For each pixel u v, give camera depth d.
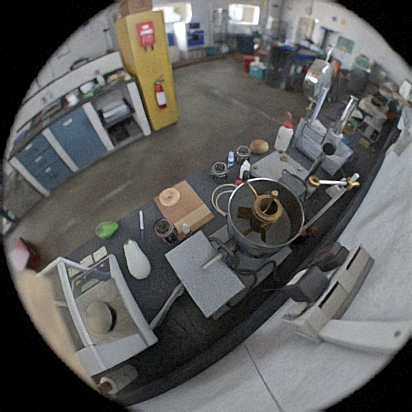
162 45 1.429
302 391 0.099
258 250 0.324
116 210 1.612
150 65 1.538
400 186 0.312
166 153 2.069
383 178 0.540
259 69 3.454
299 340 0.203
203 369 0.325
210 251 0.393
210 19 3.967
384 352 0.067
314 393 0.086
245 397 0.141
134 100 1.775
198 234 0.415
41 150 1.268
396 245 0.182
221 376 0.244
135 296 0.491
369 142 1.029
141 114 1.979
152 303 0.485
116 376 0.266
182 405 0.181
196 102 2.824
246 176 0.331
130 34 1.117
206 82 3.397
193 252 0.391
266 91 3.221
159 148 2.121
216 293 0.343
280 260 0.559
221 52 4.979
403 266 0.135
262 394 0.131
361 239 0.336
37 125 1.199
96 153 1.880
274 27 5.036
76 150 1.641
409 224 0.180
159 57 1.526
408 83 0.503
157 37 1.319
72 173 1.816
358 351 0.098
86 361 0.154
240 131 2.352
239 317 0.476
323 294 0.197
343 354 0.111
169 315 0.467
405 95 0.566
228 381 0.210
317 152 0.793
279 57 2.754
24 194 1.363
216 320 0.469
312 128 0.494
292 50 2.878
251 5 4.084
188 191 0.720
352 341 0.104
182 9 3.589
